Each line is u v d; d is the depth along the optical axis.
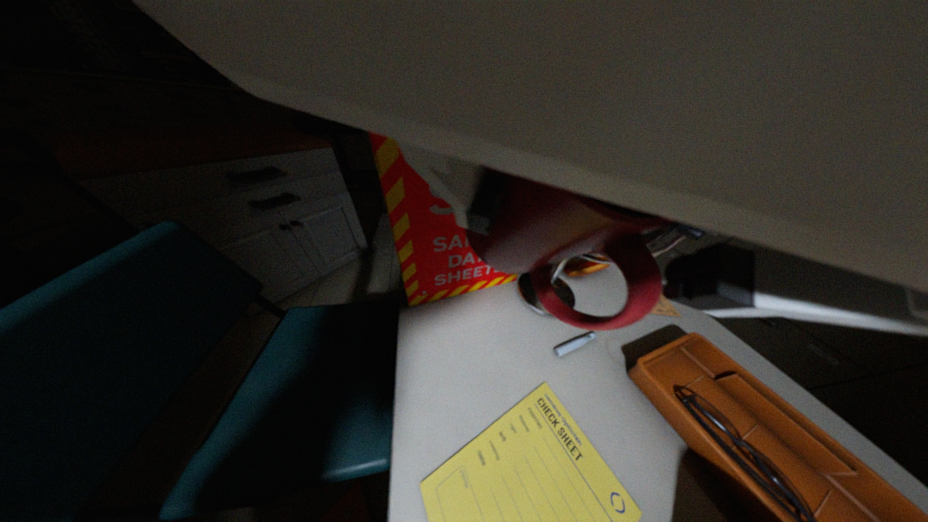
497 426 0.258
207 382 0.847
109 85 1.672
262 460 0.383
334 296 1.228
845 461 0.243
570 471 0.235
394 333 0.597
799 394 0.334
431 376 0.296
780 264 0.052
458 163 0.059
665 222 0.059
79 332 0.274
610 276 0.513
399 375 0.293
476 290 0.431
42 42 1.763
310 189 1.061
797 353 0.914
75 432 0.260
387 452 0.409
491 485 0.220
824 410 0.318
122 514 0.306
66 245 1.309
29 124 1.707
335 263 1.371
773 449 0.271
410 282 0.333
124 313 0.313
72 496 0.250
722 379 0.324
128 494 0.618
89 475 0.265
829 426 0.302
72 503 0.250
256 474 0.370
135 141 0.776
